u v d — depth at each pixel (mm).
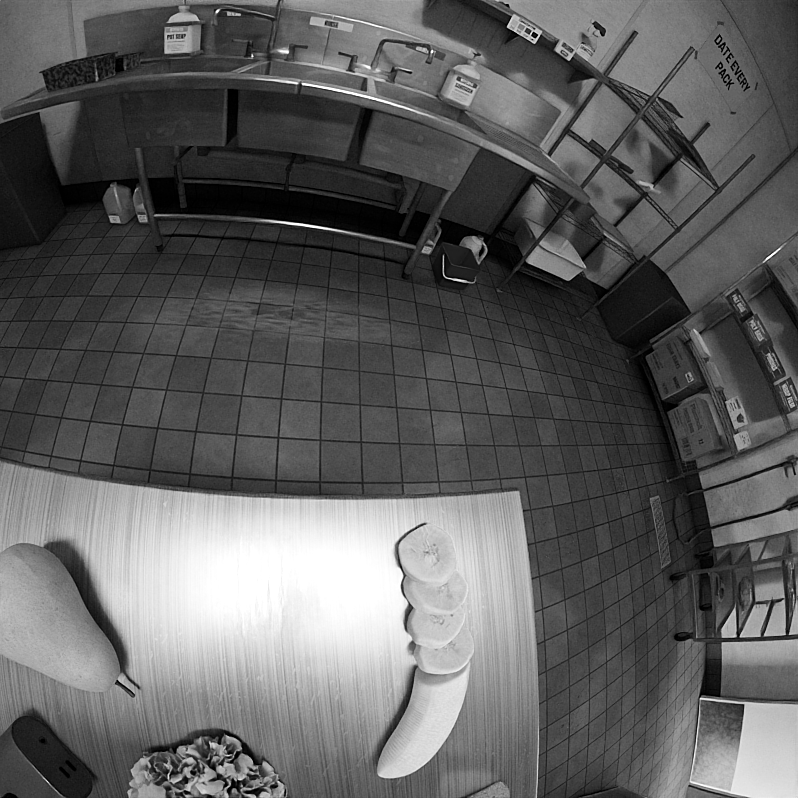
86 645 79
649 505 1615
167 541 144
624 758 767
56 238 1013
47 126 631
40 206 841
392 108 746
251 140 835
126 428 876
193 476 910
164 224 1301
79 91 373
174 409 974
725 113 707
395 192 1633
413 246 1453
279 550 166
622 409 1915
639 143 1143
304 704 127
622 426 1828
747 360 1432
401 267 1697
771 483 1173
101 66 390
